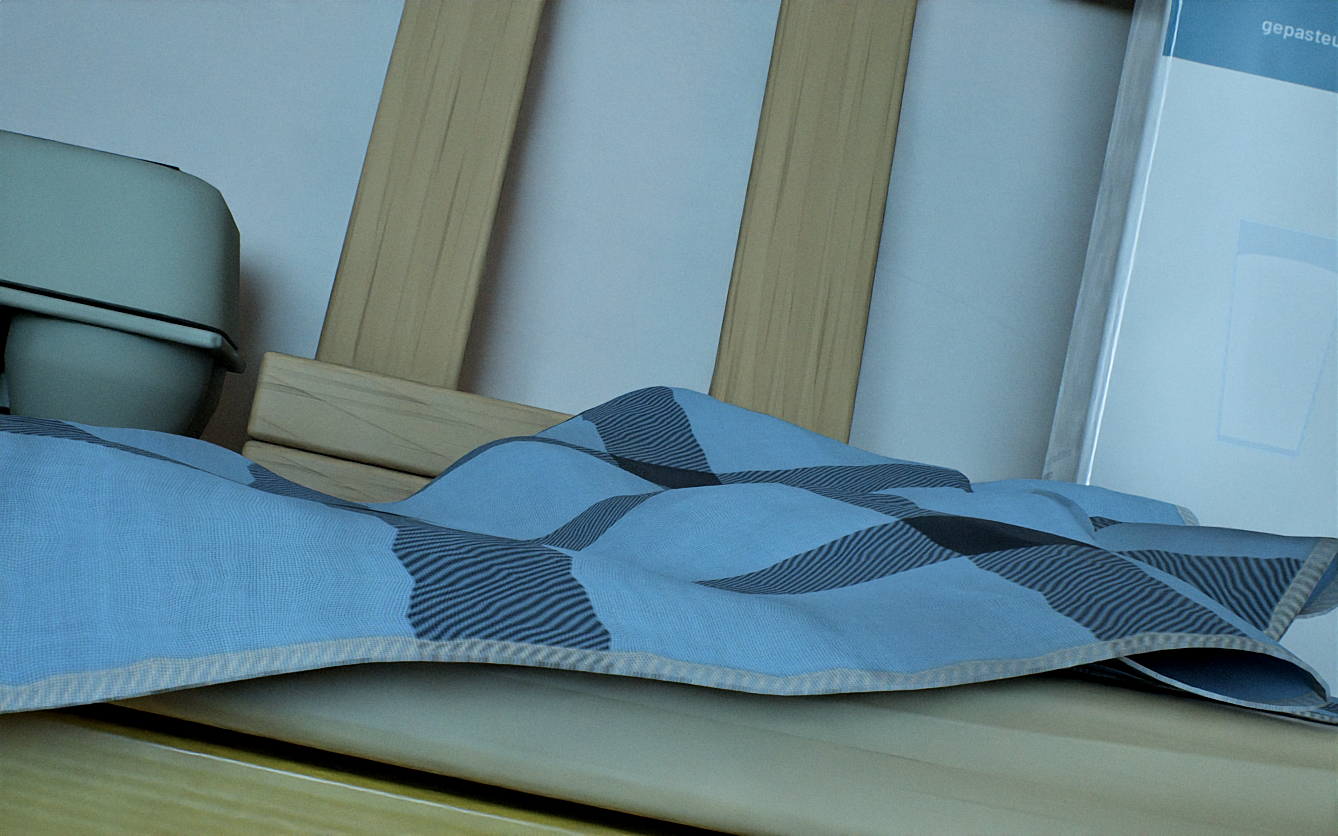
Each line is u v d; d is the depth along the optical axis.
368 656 0.264
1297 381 0.530
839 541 0.338
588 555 0.301
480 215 0.668
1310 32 0.534
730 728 0.288
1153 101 0.534
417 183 0.668
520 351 0.738
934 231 0.748
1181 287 0.532
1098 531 0.400
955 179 0.749
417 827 0.299
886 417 0.745
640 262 0.742
